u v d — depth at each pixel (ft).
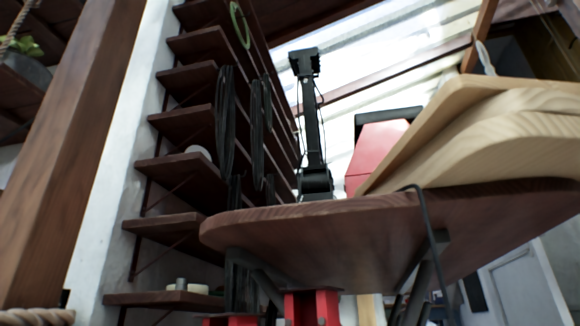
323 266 2.554
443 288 1.052
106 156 2.718
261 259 2.216
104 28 1.769
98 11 1.859
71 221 1.397
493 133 1.029
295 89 8.604
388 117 2.929
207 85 3.305
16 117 2.669
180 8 3.738
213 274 3.902
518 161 1.131
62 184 1.378
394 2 7.220
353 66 8.539
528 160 1.126
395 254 2.196
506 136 1.003
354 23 7.365
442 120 1.230
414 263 2.320
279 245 1.877
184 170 2.789
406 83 9.874
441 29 8.386
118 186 2.555
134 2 2.063
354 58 8.373
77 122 1.499
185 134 3.213
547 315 5.538
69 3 2.898
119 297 2.202
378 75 8.846
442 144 1.277
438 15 7.947
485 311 8.792
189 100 3.562
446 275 3.197
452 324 1.001
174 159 2.647
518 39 10.990
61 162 1.388
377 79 8.790
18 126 2.690
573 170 1.210
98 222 2.416
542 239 6.614
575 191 1.241
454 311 11.275
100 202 2.500
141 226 2.446
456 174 1.217
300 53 2.761
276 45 6.775
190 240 2.854
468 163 1.136
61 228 1.346
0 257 1.183
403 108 2.944
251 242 1.797
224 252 2.010
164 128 3.109
